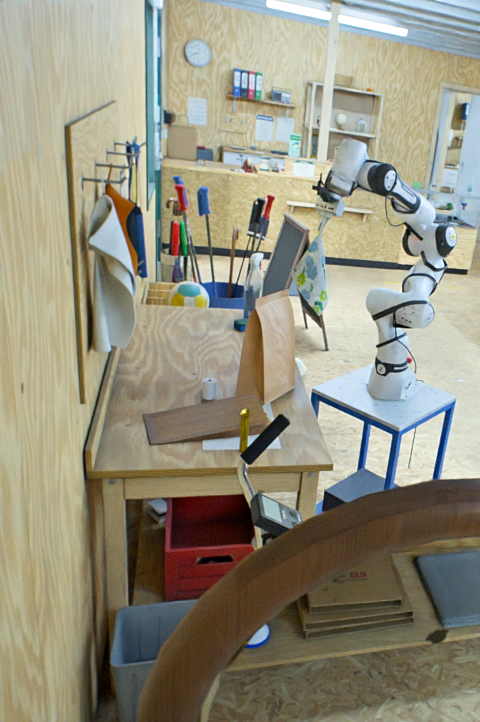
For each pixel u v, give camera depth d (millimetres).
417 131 8813
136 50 3029
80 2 1445
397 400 2366
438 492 402
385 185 2051
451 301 6540
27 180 985
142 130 3510
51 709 1226
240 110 8031
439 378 4634
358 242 7084
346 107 8384
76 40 1400
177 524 2385
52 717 1236
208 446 1777
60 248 1252
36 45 1032
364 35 8103
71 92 1348
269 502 1207
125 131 2542
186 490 1734
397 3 5724
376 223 7055
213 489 1759
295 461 1779
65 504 1344
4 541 884
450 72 8616
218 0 7467
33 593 1063
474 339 5560
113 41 2093
